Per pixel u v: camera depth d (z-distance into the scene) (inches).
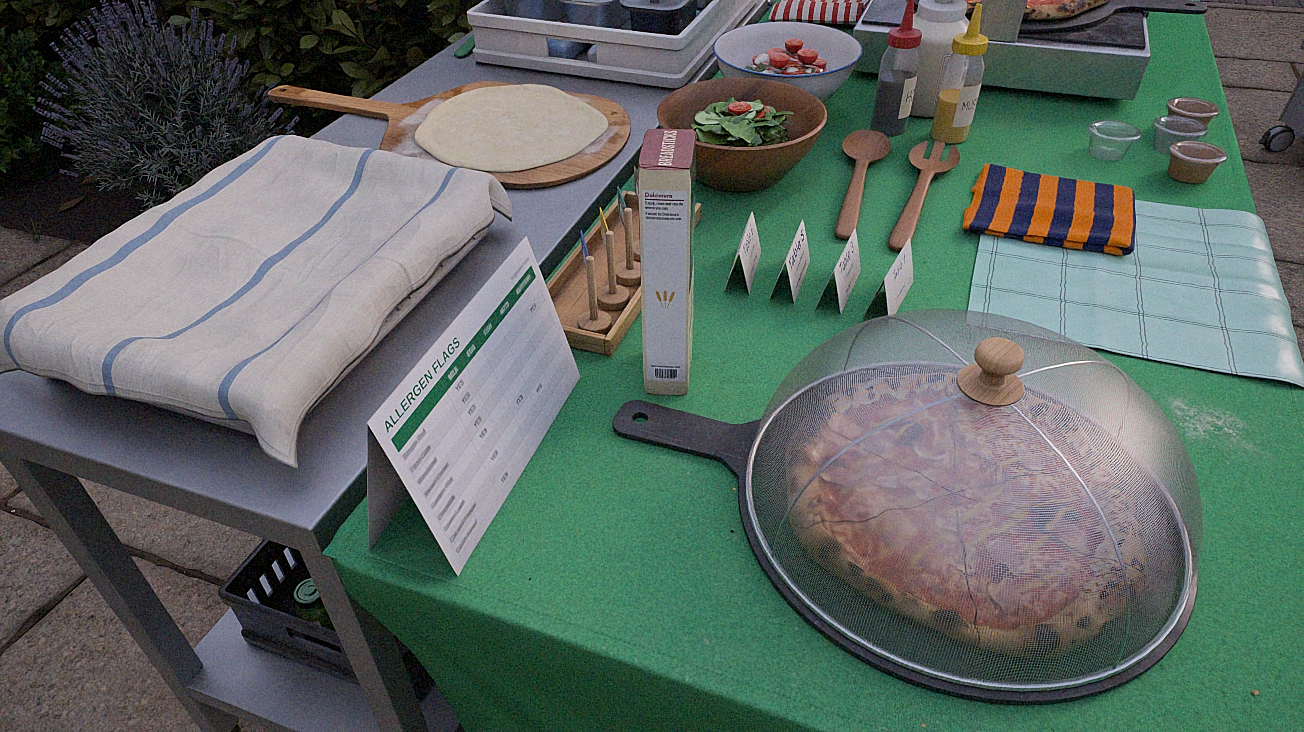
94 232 98.86
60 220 100.75
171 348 30.43
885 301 36.60
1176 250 38.85
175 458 30.44
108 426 31.77
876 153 46.49
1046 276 37.58
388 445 23.39
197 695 47.56
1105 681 22.95
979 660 22.29
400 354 34.62
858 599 24.99
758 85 46.57
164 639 45.16
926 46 47.58
